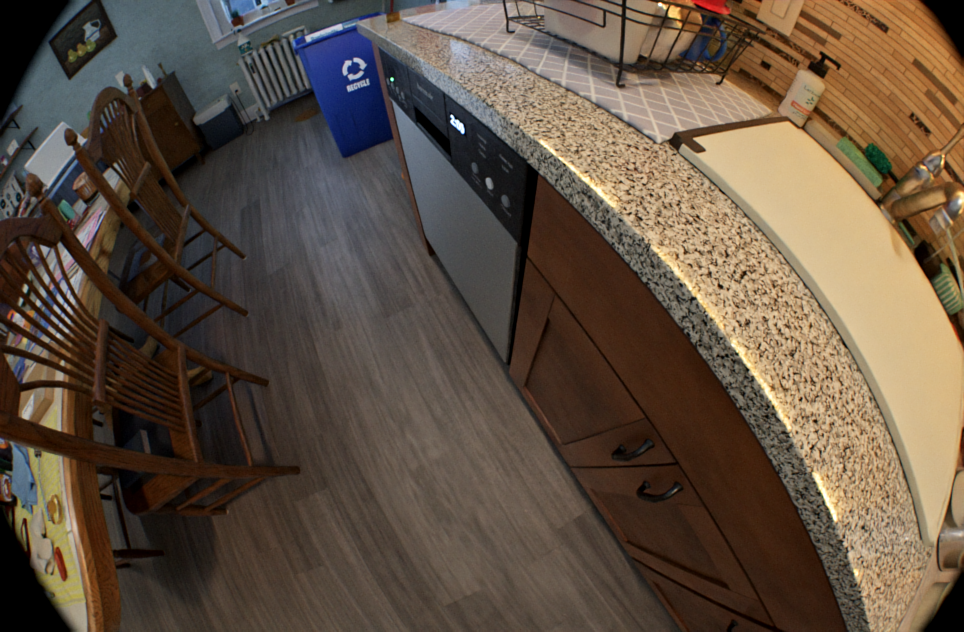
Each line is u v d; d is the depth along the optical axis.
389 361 1.109
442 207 0.734
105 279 0.375
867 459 0.123
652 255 0.202
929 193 0.145
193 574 0.645
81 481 0.221
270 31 1.548
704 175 0.243
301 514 0.845
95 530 0.195
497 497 0.910
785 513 0.173
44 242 0.181
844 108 0.281
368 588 0.748
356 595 0.731
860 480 0.117
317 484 0.899
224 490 0.843
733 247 0.204
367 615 0.699
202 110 1.588
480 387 1.073
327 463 0.935
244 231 1.416
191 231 1.449
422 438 0.991
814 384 0.154
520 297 0.591
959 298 0.154
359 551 0.806
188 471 0.462
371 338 1.148
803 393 0.151
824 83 0.290
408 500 0.897
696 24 0.221
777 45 0.325
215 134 1.782
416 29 0.447
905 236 0.253
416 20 0.472
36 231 0.154
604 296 0.320
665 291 0.206
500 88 0.302
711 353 0.188
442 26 0.433
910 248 0.241
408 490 0.912
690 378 0.248
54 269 0.416
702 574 0.368
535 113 0.275
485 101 0.287
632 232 0.210
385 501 0.891
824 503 0.117
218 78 1.574
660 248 0.200
